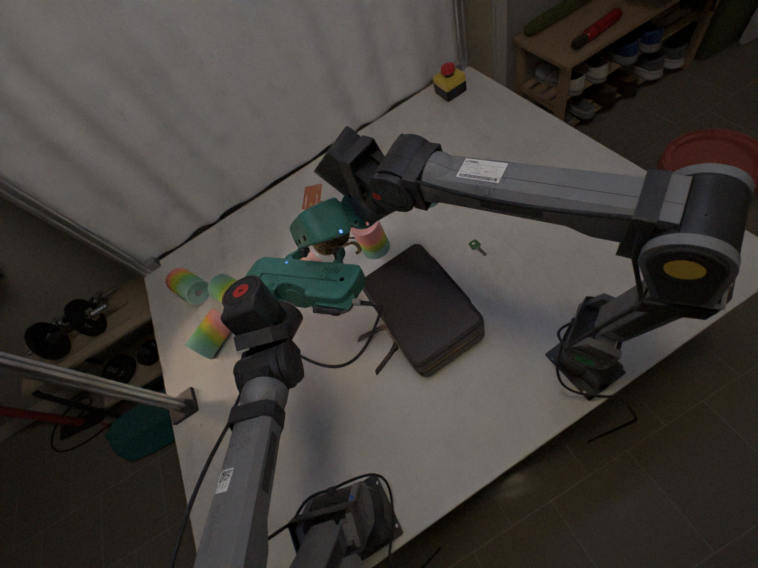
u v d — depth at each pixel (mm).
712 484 1112
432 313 671
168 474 1611
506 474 1269
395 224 906
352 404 719
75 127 787
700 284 288
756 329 1271
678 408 1225
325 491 522
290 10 821
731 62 1840
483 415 646
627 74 1822
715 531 1063
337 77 986
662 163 1385
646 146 1742
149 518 1540
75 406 1572
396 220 912
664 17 1932
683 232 271
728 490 1096
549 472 1238
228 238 1050
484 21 1533
